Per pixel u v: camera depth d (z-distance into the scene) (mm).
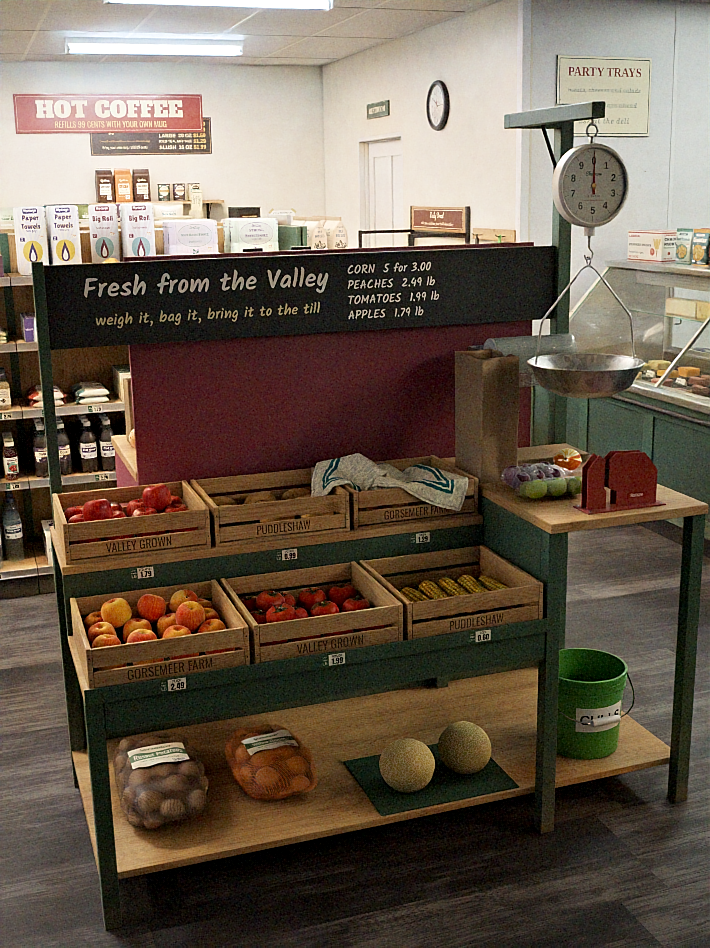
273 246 4903
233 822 2809
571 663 3240
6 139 8721
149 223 4709
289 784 2871
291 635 2574
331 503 2944
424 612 2677
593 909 2626
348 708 3423
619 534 5480
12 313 4868
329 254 3128
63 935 2568
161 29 7175
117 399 4864
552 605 2791
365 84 8491
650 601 4585
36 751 3437
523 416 3512
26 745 3476
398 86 7883
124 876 2614
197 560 2841
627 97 6410
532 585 2763
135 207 4668
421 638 2671
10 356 4906
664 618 4401
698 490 5057
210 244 4810
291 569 2932
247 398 3202
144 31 7242
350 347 3271
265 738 3019
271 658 2570
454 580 3074
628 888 2702
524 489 2955
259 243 4874
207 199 9343
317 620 2587
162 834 2761
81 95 8816
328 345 3247
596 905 2640
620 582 4814
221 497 3095
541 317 3391
